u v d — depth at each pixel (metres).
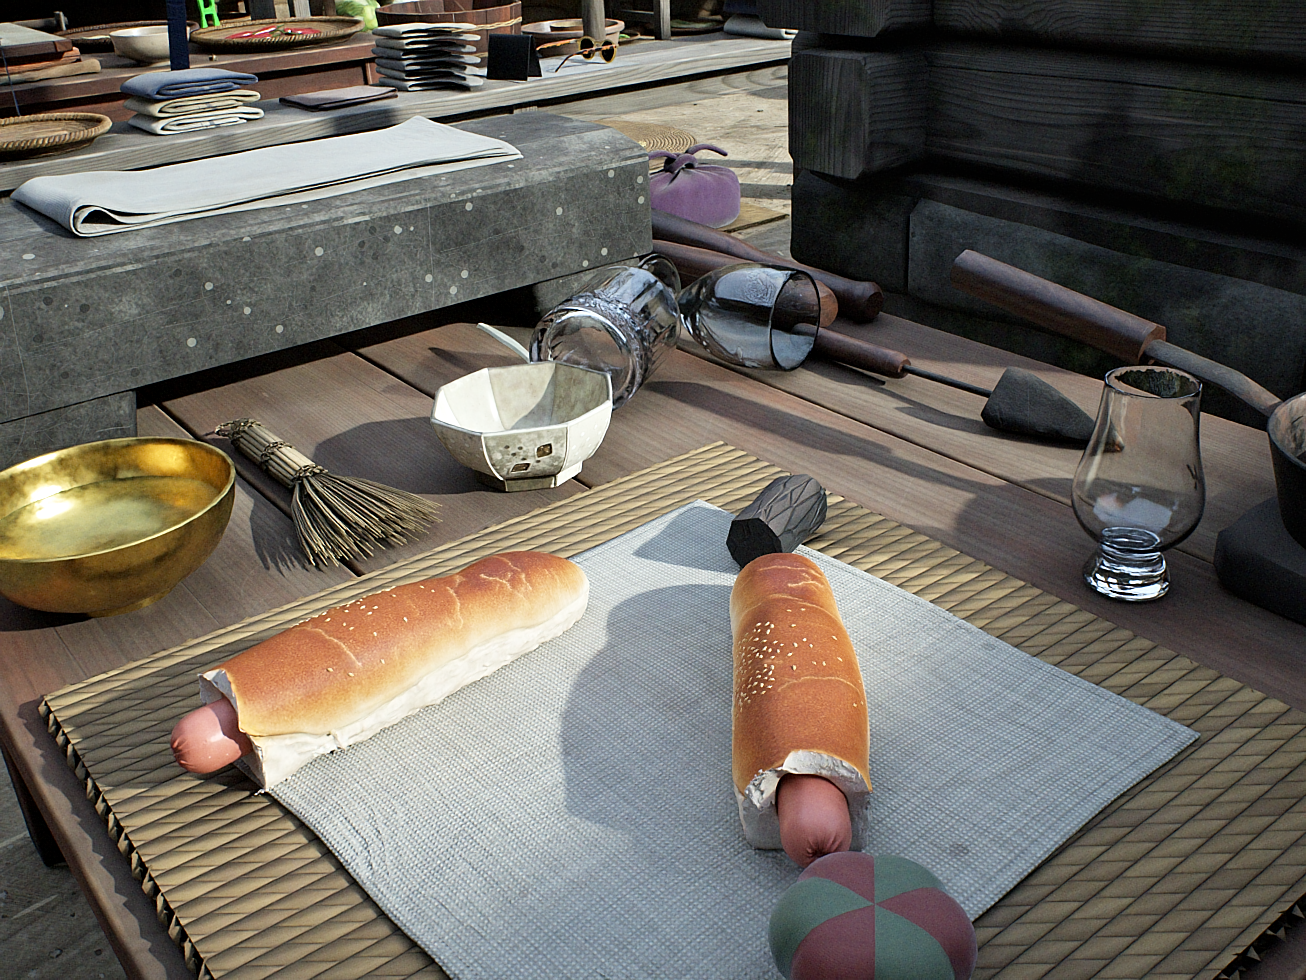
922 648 0.613
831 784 0.474
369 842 0.507
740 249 1.151
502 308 1.125
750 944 0.452
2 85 2.495
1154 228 1.147
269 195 0.922
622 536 0.725
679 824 0.509
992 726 0.557
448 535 0.761
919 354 0.996
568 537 0.732
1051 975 0.437
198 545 0.676
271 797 0.538
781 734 0.482
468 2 4.964
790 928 0.418
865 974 0.399
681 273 1.117
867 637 0.624
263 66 2.735
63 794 0.560
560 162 1.039
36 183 0.934
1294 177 1.053
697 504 0.756
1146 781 0.524
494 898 0.477
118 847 0.528
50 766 0.578
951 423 0.876
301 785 0.540
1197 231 1.133
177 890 0.491
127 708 0.599
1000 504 0.767
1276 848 0.487
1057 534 0.731
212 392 0.985
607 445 0.867
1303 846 0.487
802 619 0.550
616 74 2.493
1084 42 1.172
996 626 0.631
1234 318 1.096
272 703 0.527
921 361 0.982
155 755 0.566
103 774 0.556
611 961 0.448
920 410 0.898
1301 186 1.051
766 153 3.607
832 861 0.438
